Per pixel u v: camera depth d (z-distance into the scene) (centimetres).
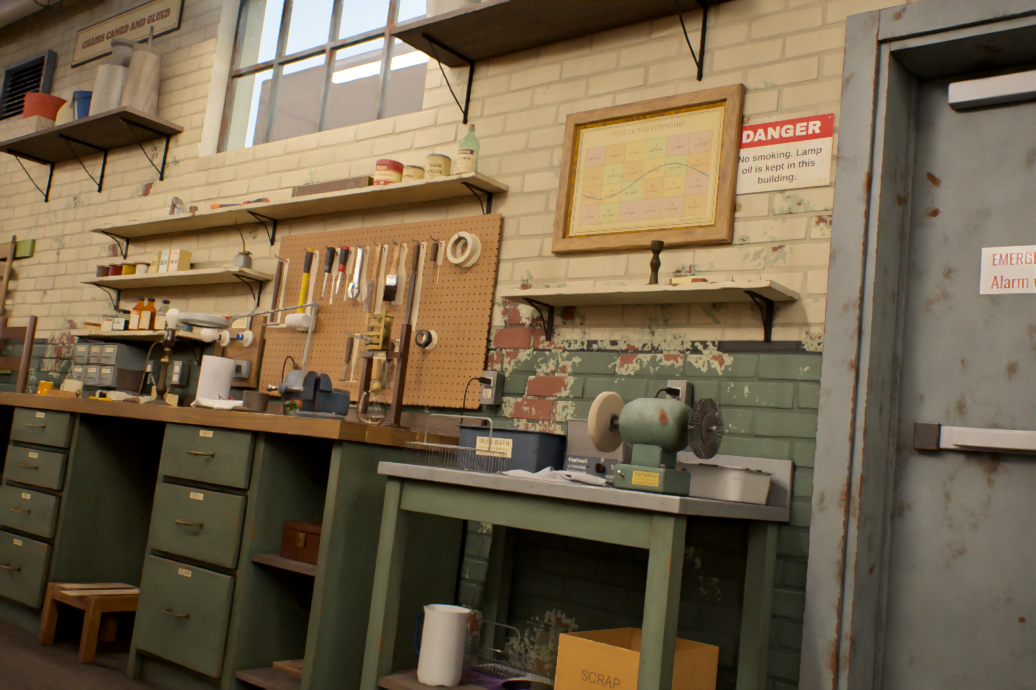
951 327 253.4
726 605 258.0
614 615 278.9
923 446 249.3
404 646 296.2
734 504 227.8
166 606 314.3
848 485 241.9
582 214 309.5
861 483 241.2
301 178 408.8
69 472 372.7
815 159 263.3
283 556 296.0
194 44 484.3
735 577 257.7
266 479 301.0
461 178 323.8
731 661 254.4
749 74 281.0
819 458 246.8
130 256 488.3
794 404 255.8
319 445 316.7
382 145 379.1
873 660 247.8
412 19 396.5
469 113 351.4
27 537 408.3
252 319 409.2
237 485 301.6
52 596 358.4
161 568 319.7
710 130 284.8
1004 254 248.2
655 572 211.7
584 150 313.4
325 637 273.0
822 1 270.7
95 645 340.5
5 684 300.5
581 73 321.2
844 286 250.4
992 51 249.3
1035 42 242.1
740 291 256.1
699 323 277.6
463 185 331.3
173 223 444.6
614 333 295.2
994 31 239.4
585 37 323.1
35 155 549.6
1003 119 254.1
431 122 363.5
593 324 300.9
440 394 333.2
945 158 261.8
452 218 344.2
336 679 276.1
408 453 297.2
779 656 246.7
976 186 255.5
